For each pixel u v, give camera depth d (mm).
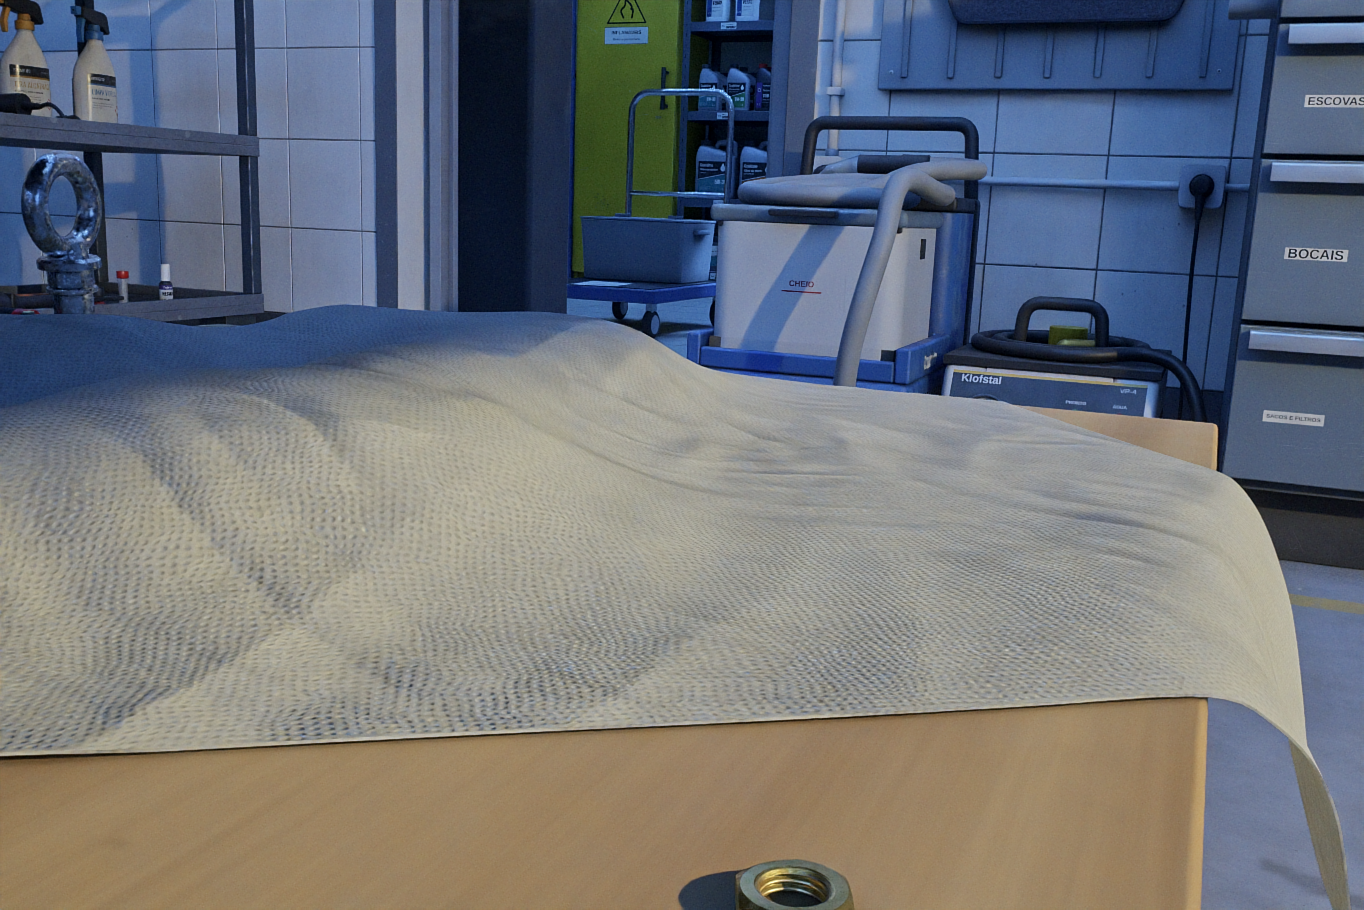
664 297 4140
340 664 196
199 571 218
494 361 361
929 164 1906
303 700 182
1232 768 1035
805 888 137
